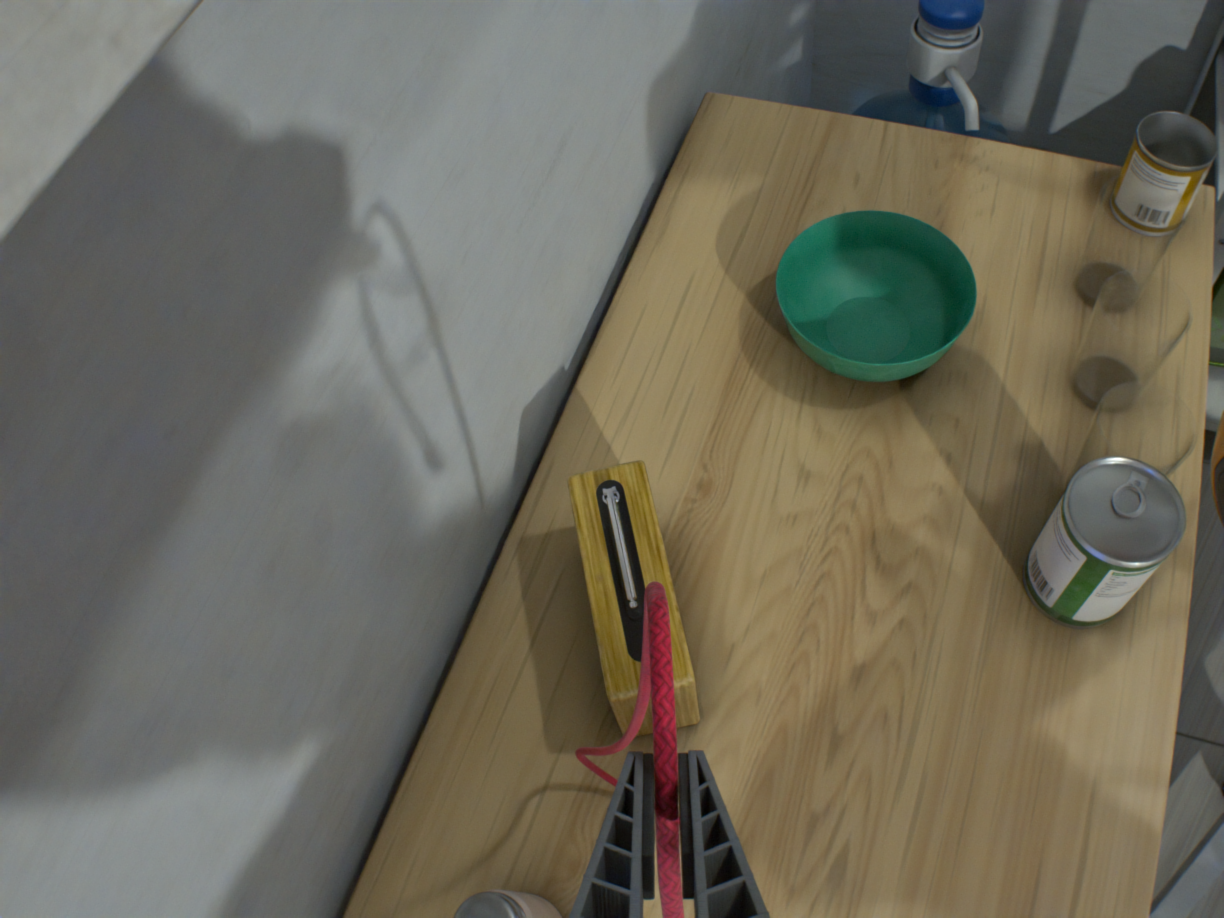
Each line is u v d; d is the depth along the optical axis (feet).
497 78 1.897
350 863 2.145
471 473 2.271
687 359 2.632
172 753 1.438
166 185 1.155
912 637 2.192
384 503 1.905
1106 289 2.592
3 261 0.960
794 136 2.998
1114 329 2.527
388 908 2.032
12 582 1.073
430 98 1.683
